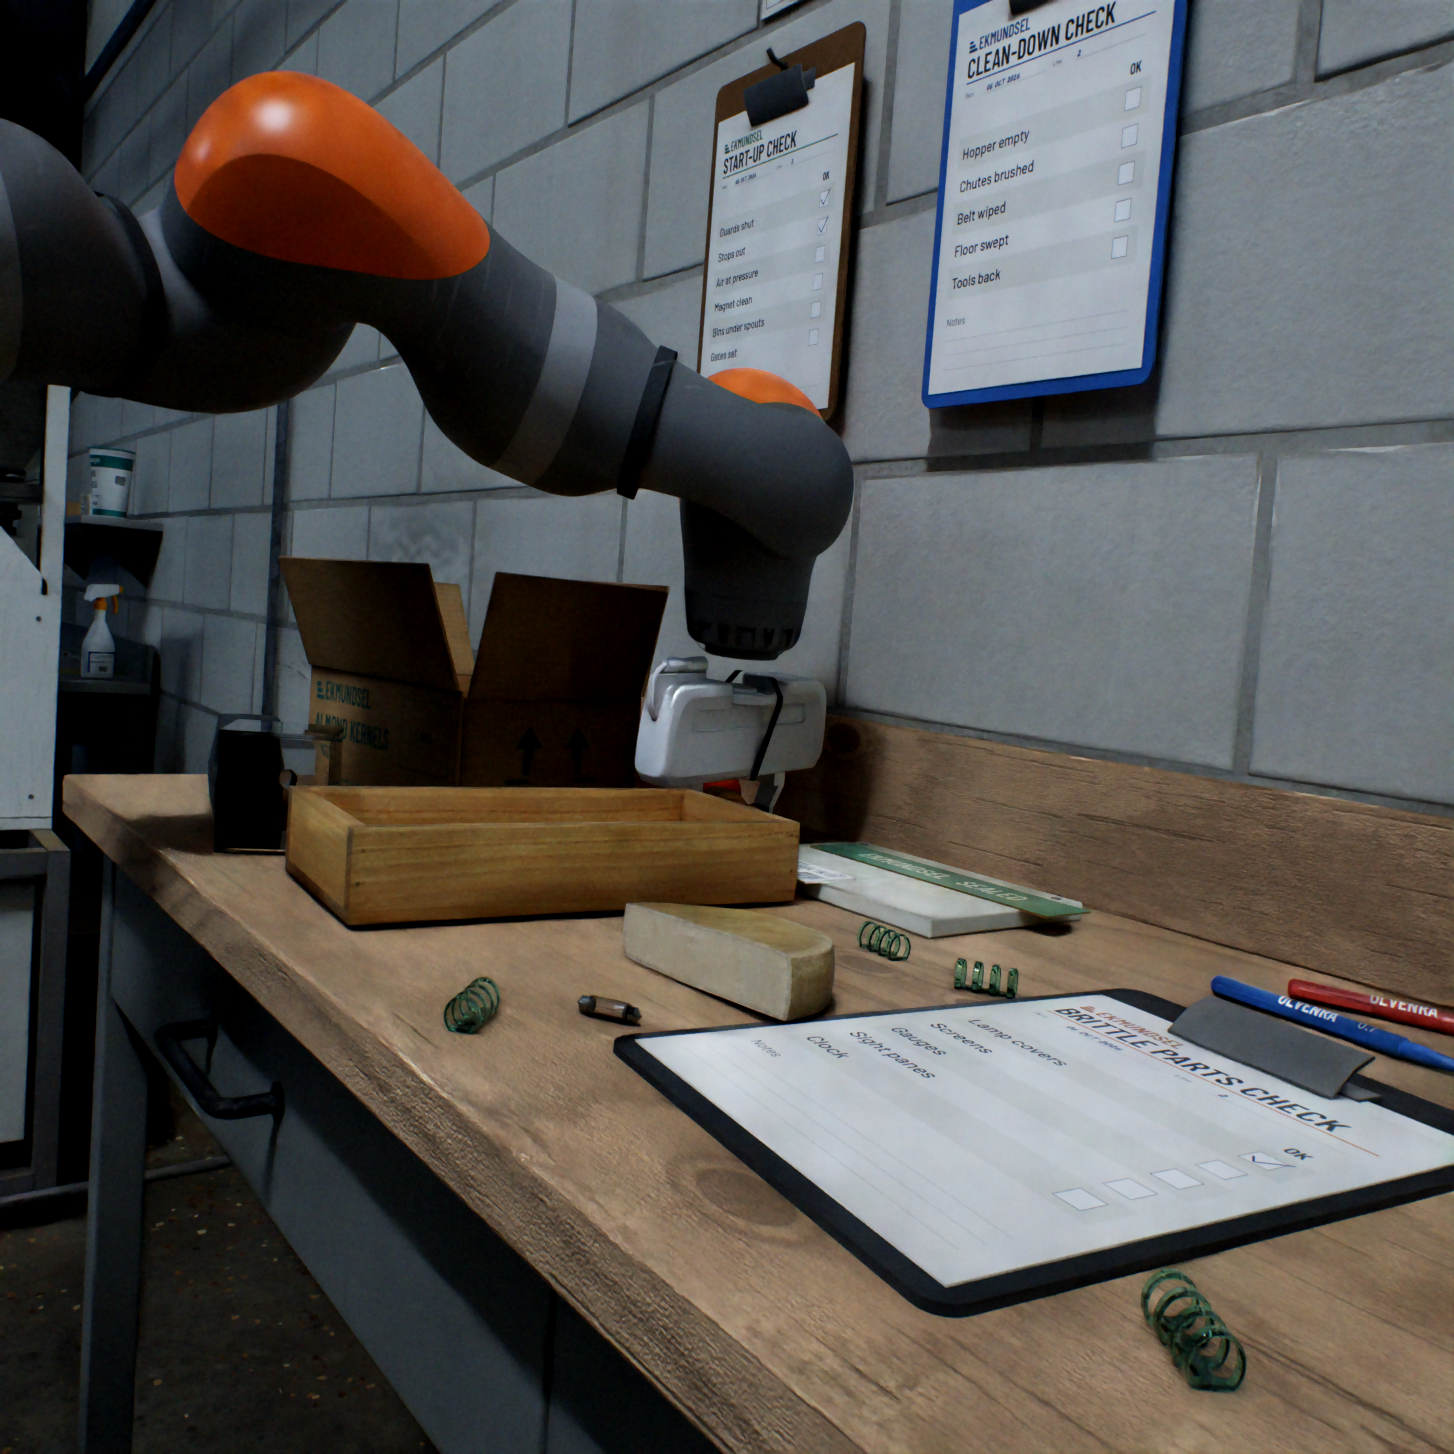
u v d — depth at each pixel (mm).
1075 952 788
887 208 1148
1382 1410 320
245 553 2712
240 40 2838
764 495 920
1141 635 921
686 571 1016
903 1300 352
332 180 757
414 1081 494
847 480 961
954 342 1039
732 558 975
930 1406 304
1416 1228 430
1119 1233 395
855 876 903
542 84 1684
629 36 1508
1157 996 686
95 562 4006
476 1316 515
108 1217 1105
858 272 1175
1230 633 865
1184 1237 399
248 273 777
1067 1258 378
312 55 2439
